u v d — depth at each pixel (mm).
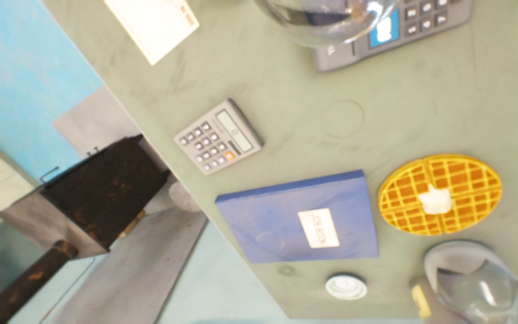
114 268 1598
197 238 1469
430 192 374
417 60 293
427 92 311
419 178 370
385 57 299
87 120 1700
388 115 338
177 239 1518
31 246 2420
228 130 381
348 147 379
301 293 656
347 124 358
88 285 1574
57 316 1439
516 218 386
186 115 410
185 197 1550
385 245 483
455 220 397
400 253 487
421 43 283
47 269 1087
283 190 428
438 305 454
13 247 2301
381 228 460
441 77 298
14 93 1709
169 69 369
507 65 277
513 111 302
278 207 453
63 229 1131
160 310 1107
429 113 325
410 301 571
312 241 487
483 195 363
